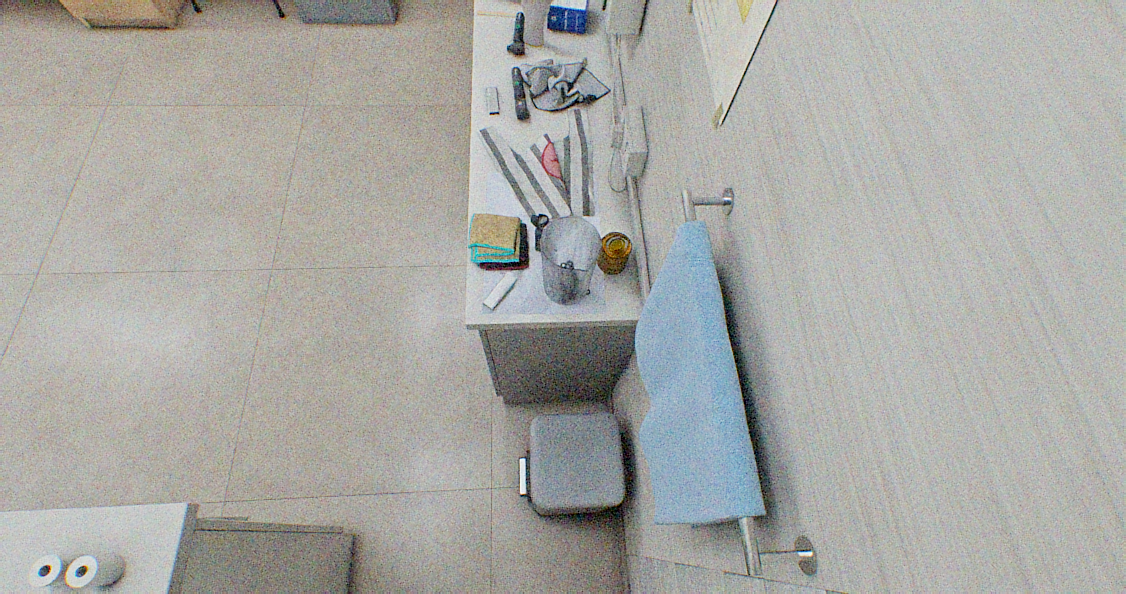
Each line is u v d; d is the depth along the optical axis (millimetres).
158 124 2297
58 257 2006
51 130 2253
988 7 306
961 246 330
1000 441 306
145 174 2185
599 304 1201
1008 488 302
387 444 1783
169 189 2161
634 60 1288
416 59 2547
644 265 1205
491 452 1792
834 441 475
